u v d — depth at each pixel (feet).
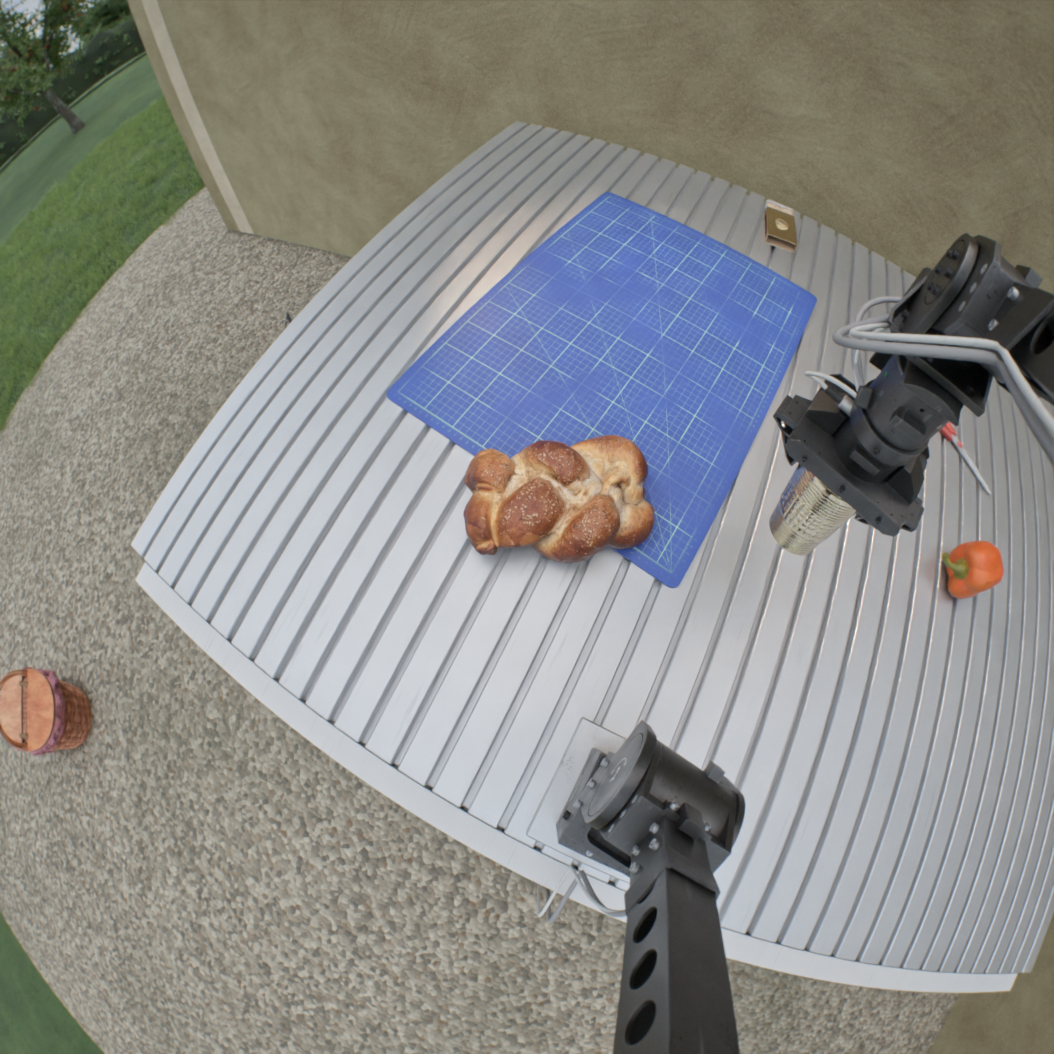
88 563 4.537
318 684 1.509
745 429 1.923
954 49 1.413
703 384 2.004
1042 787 1.316
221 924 3.180
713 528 1.803
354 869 3.576
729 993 0.391
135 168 8.929
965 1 1.056
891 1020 2.750
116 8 32.601
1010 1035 1.555
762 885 1.279
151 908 3.091
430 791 1.406
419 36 3.063
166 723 3.927
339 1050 2.766
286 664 1.565
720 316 2.174
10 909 2.407
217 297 6.267
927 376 0.719
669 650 1.627
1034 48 0.955
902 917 1.181
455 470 1.826
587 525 1.515
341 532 1.721
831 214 3.081
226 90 4.052
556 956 3.345
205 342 5.884
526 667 1.560
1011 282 0.444
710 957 0.448
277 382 1.990
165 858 3.363
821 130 2.547
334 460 1.837
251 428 1.926
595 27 2.594
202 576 1.638
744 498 1.811
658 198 2.584
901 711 1.492
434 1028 2.988
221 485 1.786
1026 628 1.602
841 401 0.988
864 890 1.243
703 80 2.663
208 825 3.580
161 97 12.355
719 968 0.432
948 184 2.263
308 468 1.821
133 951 2.809
